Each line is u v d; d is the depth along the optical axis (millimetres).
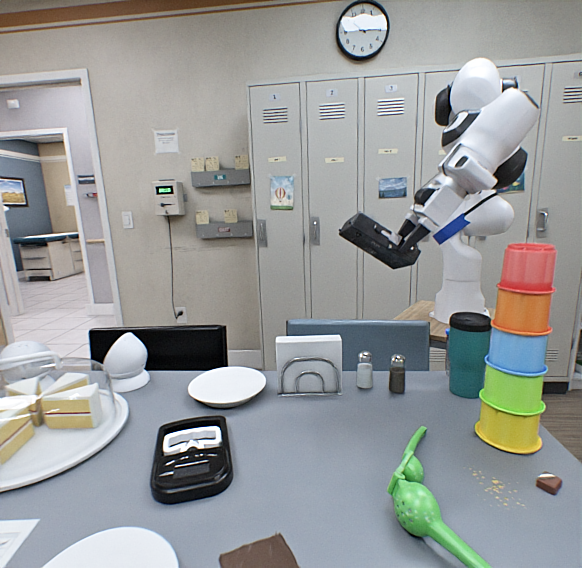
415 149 1954
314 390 836
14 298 4445
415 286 2106
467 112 709
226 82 2313
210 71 2307
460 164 638
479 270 1145
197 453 607
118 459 642
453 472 577
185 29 2267
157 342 1079
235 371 922
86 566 446
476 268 1135
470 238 2020
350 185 2018
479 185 637
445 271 1186
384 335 1046
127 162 2480
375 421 722
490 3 2092
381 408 766
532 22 2094
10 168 7123
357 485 559
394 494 502
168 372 983
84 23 2313
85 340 3492
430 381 872
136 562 449
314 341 810
